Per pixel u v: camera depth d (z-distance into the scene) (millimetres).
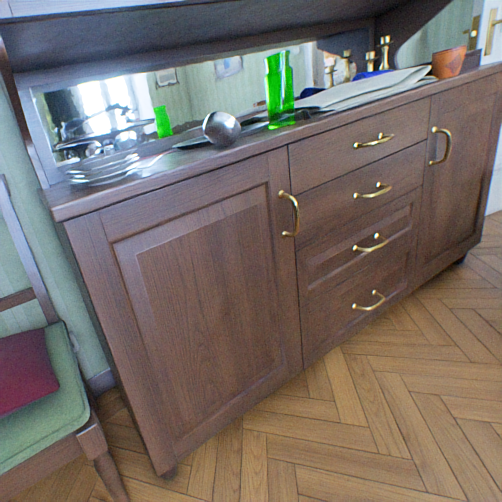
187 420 714
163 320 610
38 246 911
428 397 827
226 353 719
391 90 796
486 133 1046
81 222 487
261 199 657
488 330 974
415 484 663
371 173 803
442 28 1546
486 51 1277
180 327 635
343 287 874
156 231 561
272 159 636
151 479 808
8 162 823
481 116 1001
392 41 1206
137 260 551
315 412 866
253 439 839
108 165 523
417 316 1100
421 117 845
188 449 739
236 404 781
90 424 542
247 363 763
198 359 681
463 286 1182
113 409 1051
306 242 751
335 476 713
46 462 526
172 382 663
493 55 1300
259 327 750
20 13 490
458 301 1118
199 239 602
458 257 1189
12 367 577
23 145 830
